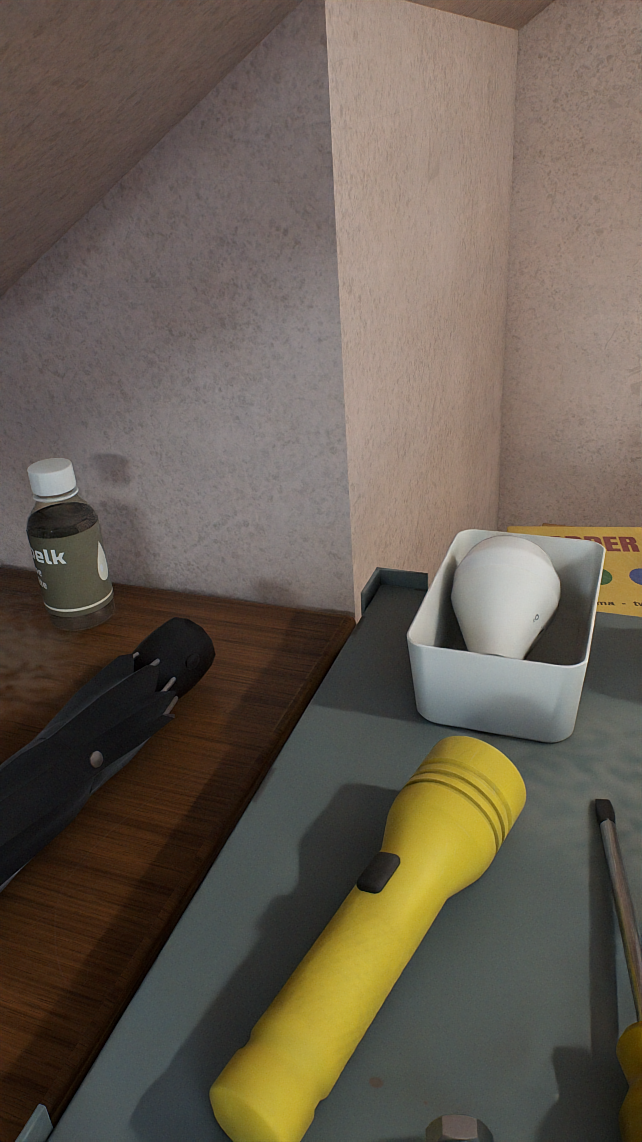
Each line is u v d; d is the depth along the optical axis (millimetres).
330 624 599
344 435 555
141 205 530
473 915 332
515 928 326
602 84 940
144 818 445
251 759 480
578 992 302
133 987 364
